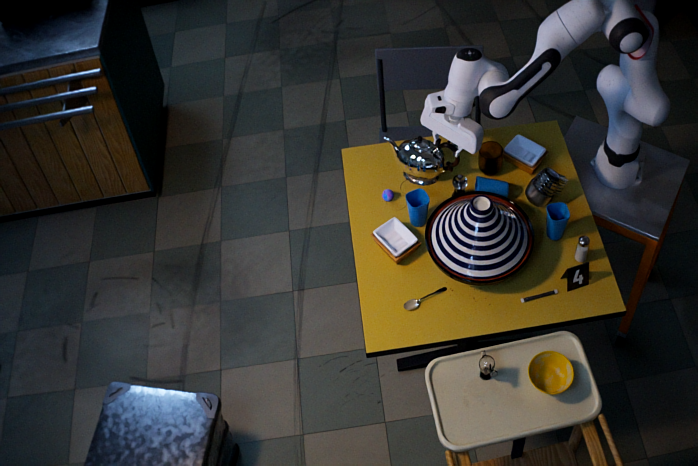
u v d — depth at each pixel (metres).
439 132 2.243
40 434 2.740
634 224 2.413
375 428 2.725
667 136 3.534
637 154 2.424
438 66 2.763
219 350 2.941
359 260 2.230
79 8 2.823
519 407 1.930
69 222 3.367
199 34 4.149
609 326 2.934
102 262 3.221
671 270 3.077
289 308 3.045
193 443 2.334
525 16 4.117
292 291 3.093
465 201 2.176
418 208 2.213
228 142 3.620
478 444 1.865
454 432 1.897
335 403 2.790
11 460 2.676
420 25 4.096
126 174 3.187
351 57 3.955
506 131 2.521
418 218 2.253
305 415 2.766
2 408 2.808
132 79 3.119
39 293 3.135
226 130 3.670
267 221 3.317
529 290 2.144
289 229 3.285
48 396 2.837
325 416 2.761
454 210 2.159
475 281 2.077
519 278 2.170
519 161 2.388
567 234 2.256
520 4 4.185
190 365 2.905
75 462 2.671
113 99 2.878
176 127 3.703
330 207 3.349
